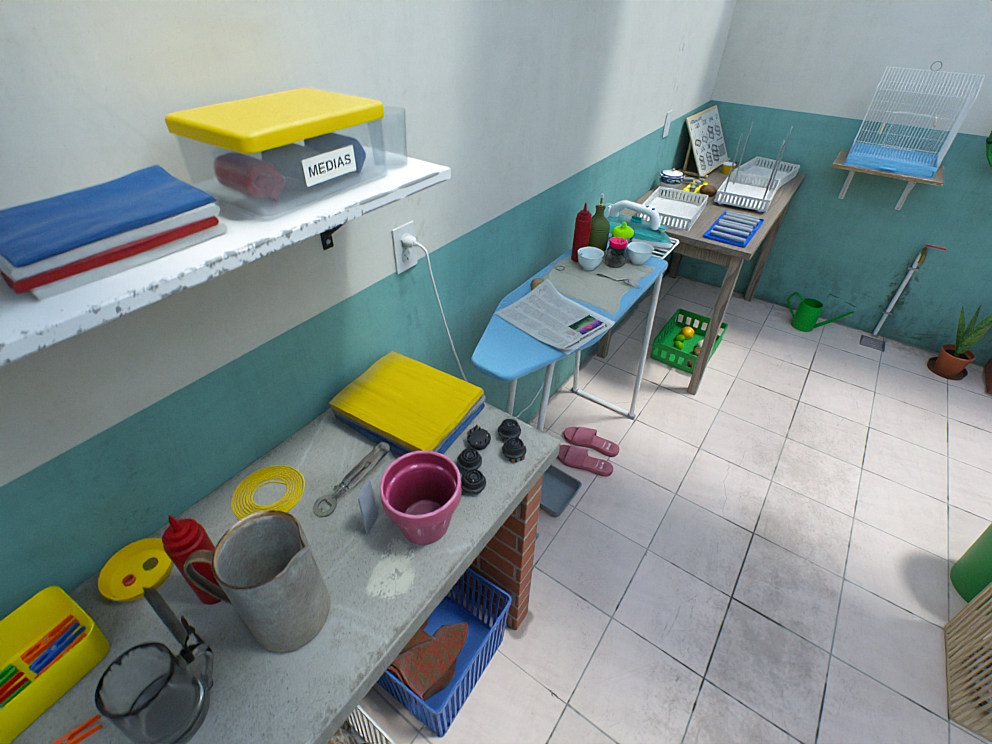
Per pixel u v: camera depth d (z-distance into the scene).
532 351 1.356
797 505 1.984
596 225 1.726
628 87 1.889
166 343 0.819
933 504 1.995
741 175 2.536
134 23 0.636
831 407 2.431
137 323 0.771
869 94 2.429
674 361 2.639
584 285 1.639
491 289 1.610
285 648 0.751
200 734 0.683
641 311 3.093
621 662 1.529
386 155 0.888
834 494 2.028
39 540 0.770
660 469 2.119
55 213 0.554
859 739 1.382
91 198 0.581
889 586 1.727
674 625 1.617
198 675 0.740
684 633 1.597
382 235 1.127
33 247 0.492
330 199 0.719
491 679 1.489
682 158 2.795
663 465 2.137
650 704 1.442
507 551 1.361
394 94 1.010
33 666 0.734
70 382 0.726
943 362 2.614
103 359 0.750
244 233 0.625
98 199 0.582
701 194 2.328
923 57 2.260
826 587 1.722
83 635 0.769
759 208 2.276
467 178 1.300
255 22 0.751
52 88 0.596
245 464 1.047
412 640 1.408
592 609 1.654
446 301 1.428
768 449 2.214
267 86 0.799
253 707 0.709
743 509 1.967
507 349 1.362
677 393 2.500
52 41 0.581
